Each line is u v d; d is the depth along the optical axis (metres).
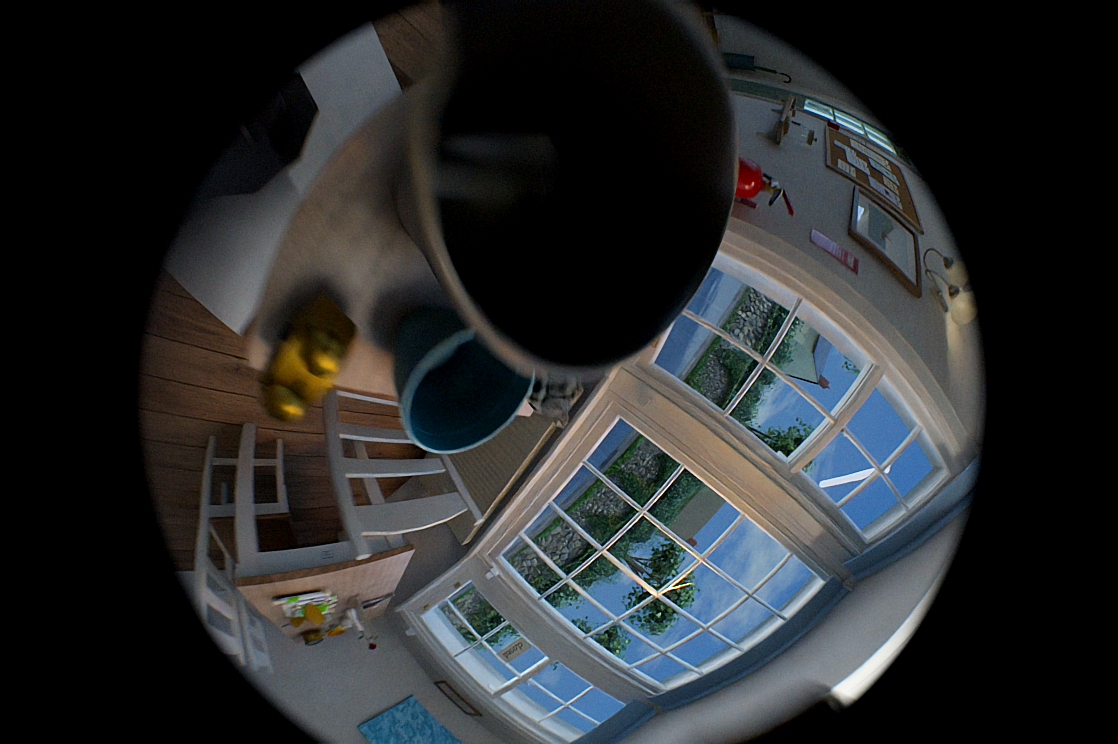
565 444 1.073
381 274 0.211
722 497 0.786
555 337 0.131
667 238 0.191
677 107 0.061
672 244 0.190
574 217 0.230
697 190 0.138
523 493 1.078
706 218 0.156
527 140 0.138
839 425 0.417
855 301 0.276
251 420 0.418
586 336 0.151
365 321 0.230
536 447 1.023
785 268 0.418
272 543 0.333
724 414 0.750
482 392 0.357
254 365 0.119
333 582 0.375
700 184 0.130
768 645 0.377
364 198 0.134
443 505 0.509
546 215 0.229
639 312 0.187
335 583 0.384
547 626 0.931
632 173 0.158
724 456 0.756
